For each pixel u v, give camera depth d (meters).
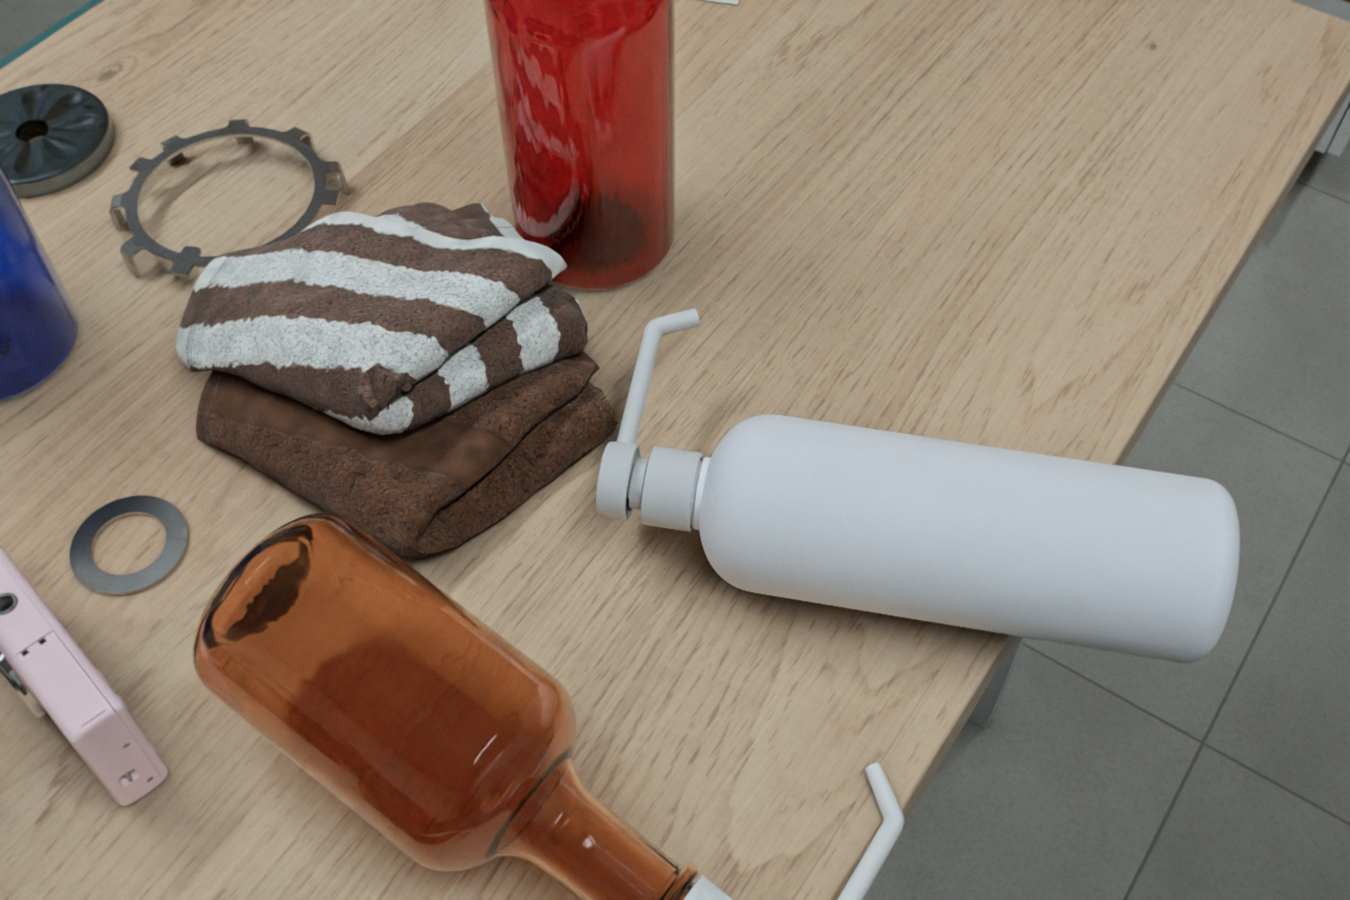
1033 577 0.493
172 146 0.686
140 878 0.488
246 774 0.510
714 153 0.705
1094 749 1.495
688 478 0.527
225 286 0.600
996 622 0.509
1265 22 0.764
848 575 0.506
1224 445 1.732
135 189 0.669
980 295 0.647
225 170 0.700
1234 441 1.736
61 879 0.488
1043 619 0.502
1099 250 0.663
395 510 0.546
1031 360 0.624
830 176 0.694
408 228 0.597
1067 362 0.623
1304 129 0.713
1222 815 1.451
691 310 0.581
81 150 0.694
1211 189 0.687
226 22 0.770
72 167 0.688
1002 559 0.494
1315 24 0.763
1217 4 0.774
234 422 0.585
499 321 0.579
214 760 0.513
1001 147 0.706
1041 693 1.534
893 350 0.628
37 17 2.251
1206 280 0.651
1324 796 1.463
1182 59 0.746
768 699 0.527
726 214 0.679
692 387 0.616
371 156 0.705
